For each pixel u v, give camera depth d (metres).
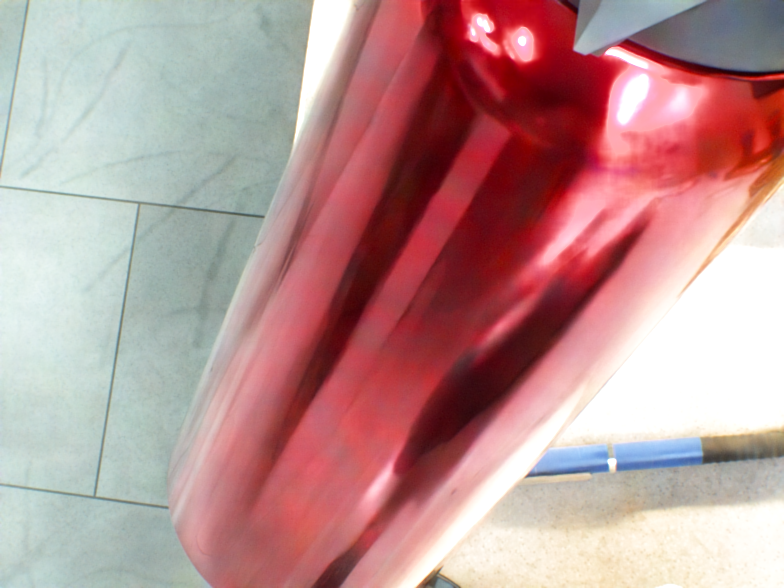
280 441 0.289
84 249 1.508
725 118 0.193
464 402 0.253
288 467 0.293
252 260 0.285
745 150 0.198
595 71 0.190
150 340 1.490
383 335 0.246
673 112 0.192
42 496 1.480
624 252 0.214
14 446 1.490
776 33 0.184
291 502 0.301
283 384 0.277
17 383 1.498
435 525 0.300
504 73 0.195
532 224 0.211
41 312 1.505
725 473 0.521
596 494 0.524
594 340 0.238
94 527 1.471
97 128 1.523
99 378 1.490
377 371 0.254
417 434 0.265
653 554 0.520
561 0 0.189
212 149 1.509
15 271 1.513
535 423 0.265
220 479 0.319
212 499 0.327
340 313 0.250
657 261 0.219
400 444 0.269
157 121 1.518
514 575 0.523
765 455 0.513
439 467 0.275
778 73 0.193
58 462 1.483
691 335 0.528
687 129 0.193
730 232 0.221
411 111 0.211
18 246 1.516
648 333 0.251
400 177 0.220
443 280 0.228
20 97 1.536
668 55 0.188
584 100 0.192
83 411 1.487
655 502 0.522
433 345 0.242
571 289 0.223
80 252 1.508
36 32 1.543
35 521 1.478
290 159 0.263
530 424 0.264
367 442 0.272
